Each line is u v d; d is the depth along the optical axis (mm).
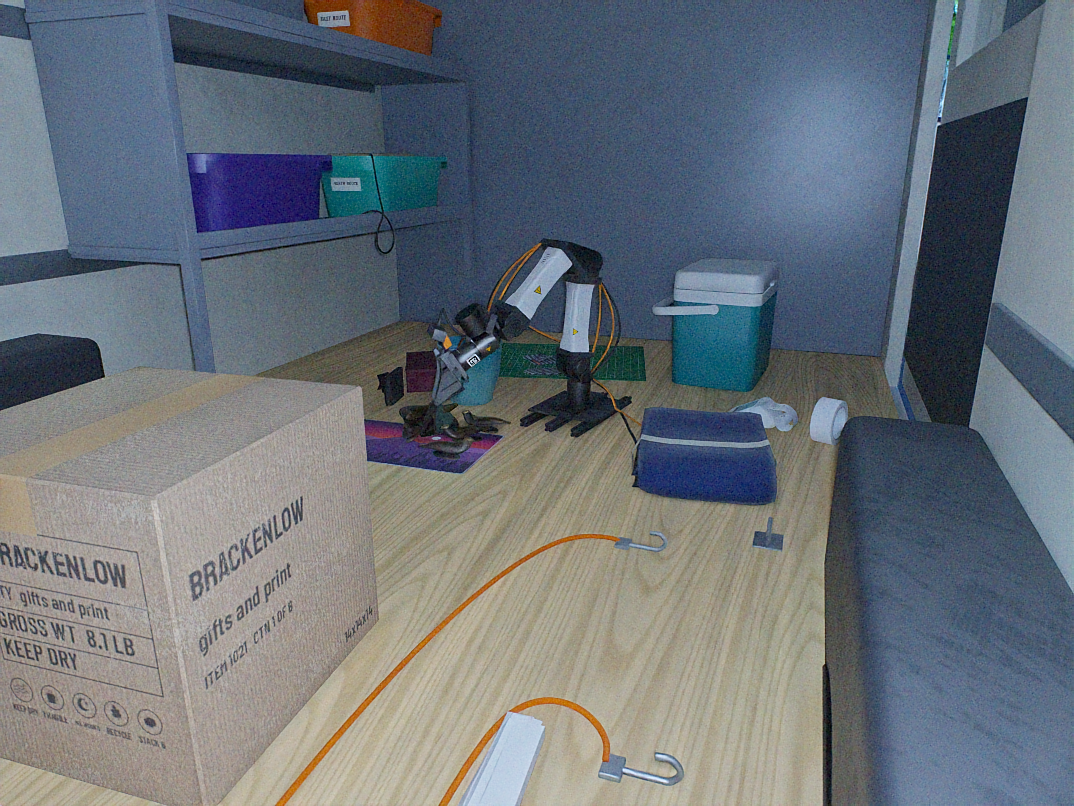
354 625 1023
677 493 1470
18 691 794
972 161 1586
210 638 744
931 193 2115
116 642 726
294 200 1997
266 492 811
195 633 723
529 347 2705
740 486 1450
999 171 1337
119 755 775
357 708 908
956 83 1968
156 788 773
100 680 749
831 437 1739
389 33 2343
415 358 2289
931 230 2044
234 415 873
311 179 2045
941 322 1748
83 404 913
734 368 2173
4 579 748
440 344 2085
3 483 707
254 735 827
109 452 761
